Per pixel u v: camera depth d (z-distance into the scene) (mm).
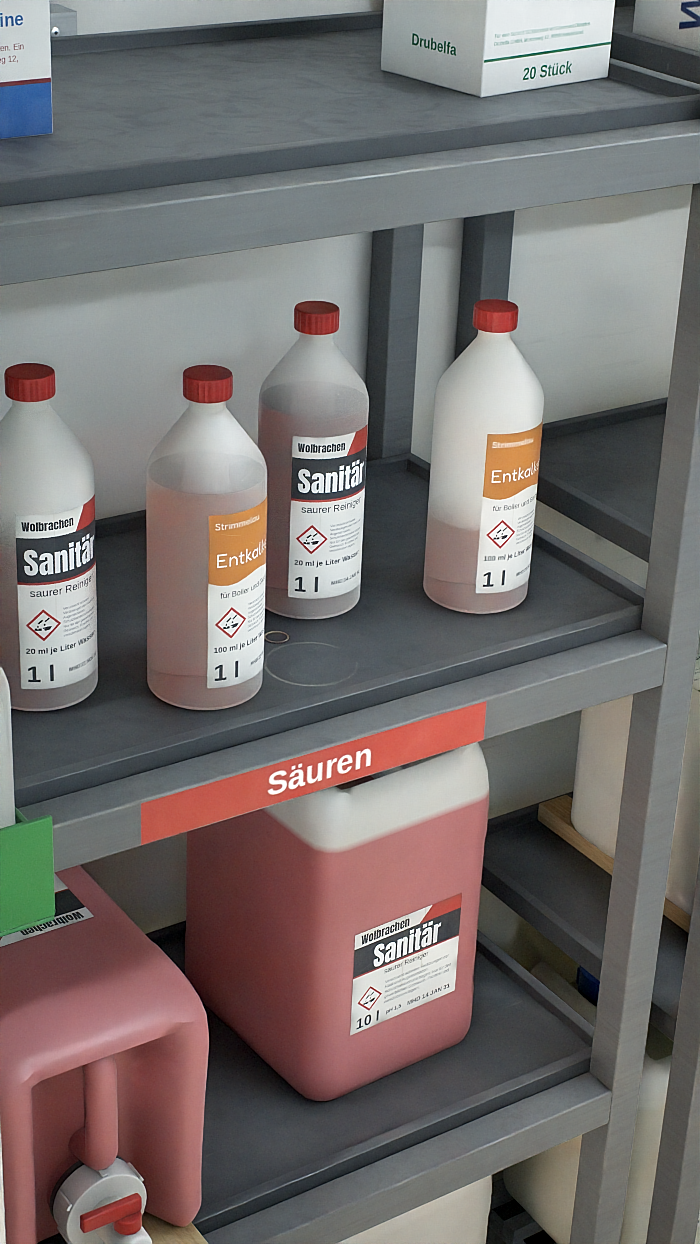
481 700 1576
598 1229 1955
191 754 1482
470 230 1948
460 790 1782
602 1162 1918
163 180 1281
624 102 1535
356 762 1527
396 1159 1785
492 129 1408
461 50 1531
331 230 1323
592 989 2273
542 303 2055
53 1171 1611
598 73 1603
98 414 1817
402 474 1965
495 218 1930
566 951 2082
